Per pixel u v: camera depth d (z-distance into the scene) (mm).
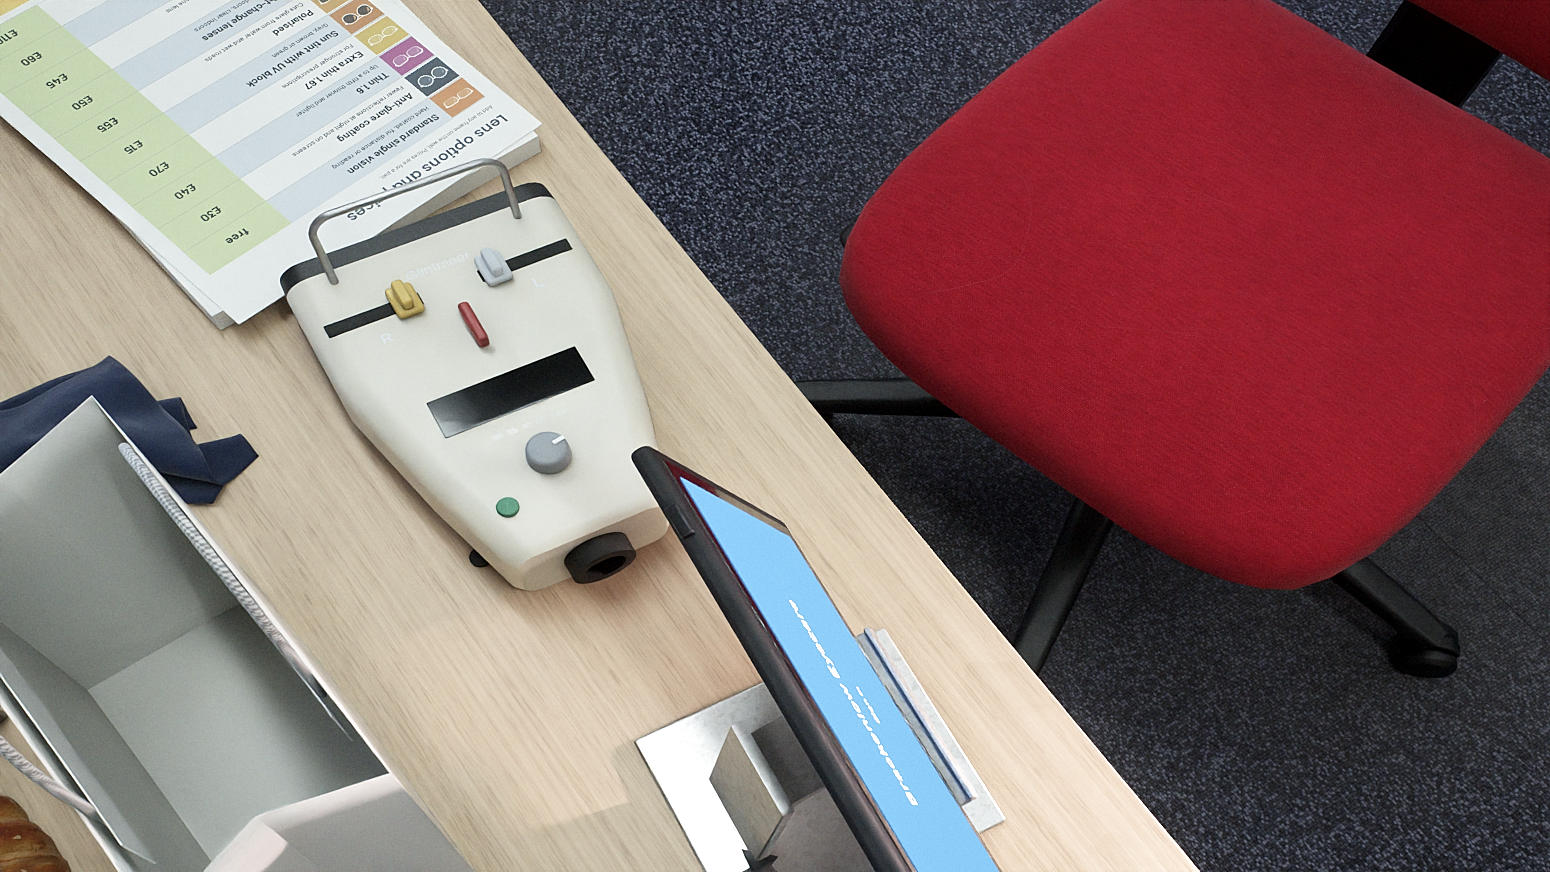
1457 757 1621
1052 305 1302
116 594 772
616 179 1005
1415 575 1701
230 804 835
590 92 1926
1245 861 1570
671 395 943
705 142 1902
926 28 1982
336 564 892
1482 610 1687
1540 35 1336
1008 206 1332
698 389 945
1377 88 1405
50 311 951
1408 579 1698
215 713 855
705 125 1912
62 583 744
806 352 1789
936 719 862
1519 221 1341
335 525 901
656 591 891
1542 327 1306
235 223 961
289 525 900
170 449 894
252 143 984
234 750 847
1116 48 1404
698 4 1986
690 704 865
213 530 898
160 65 1005
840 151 1903
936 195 1337
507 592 888
